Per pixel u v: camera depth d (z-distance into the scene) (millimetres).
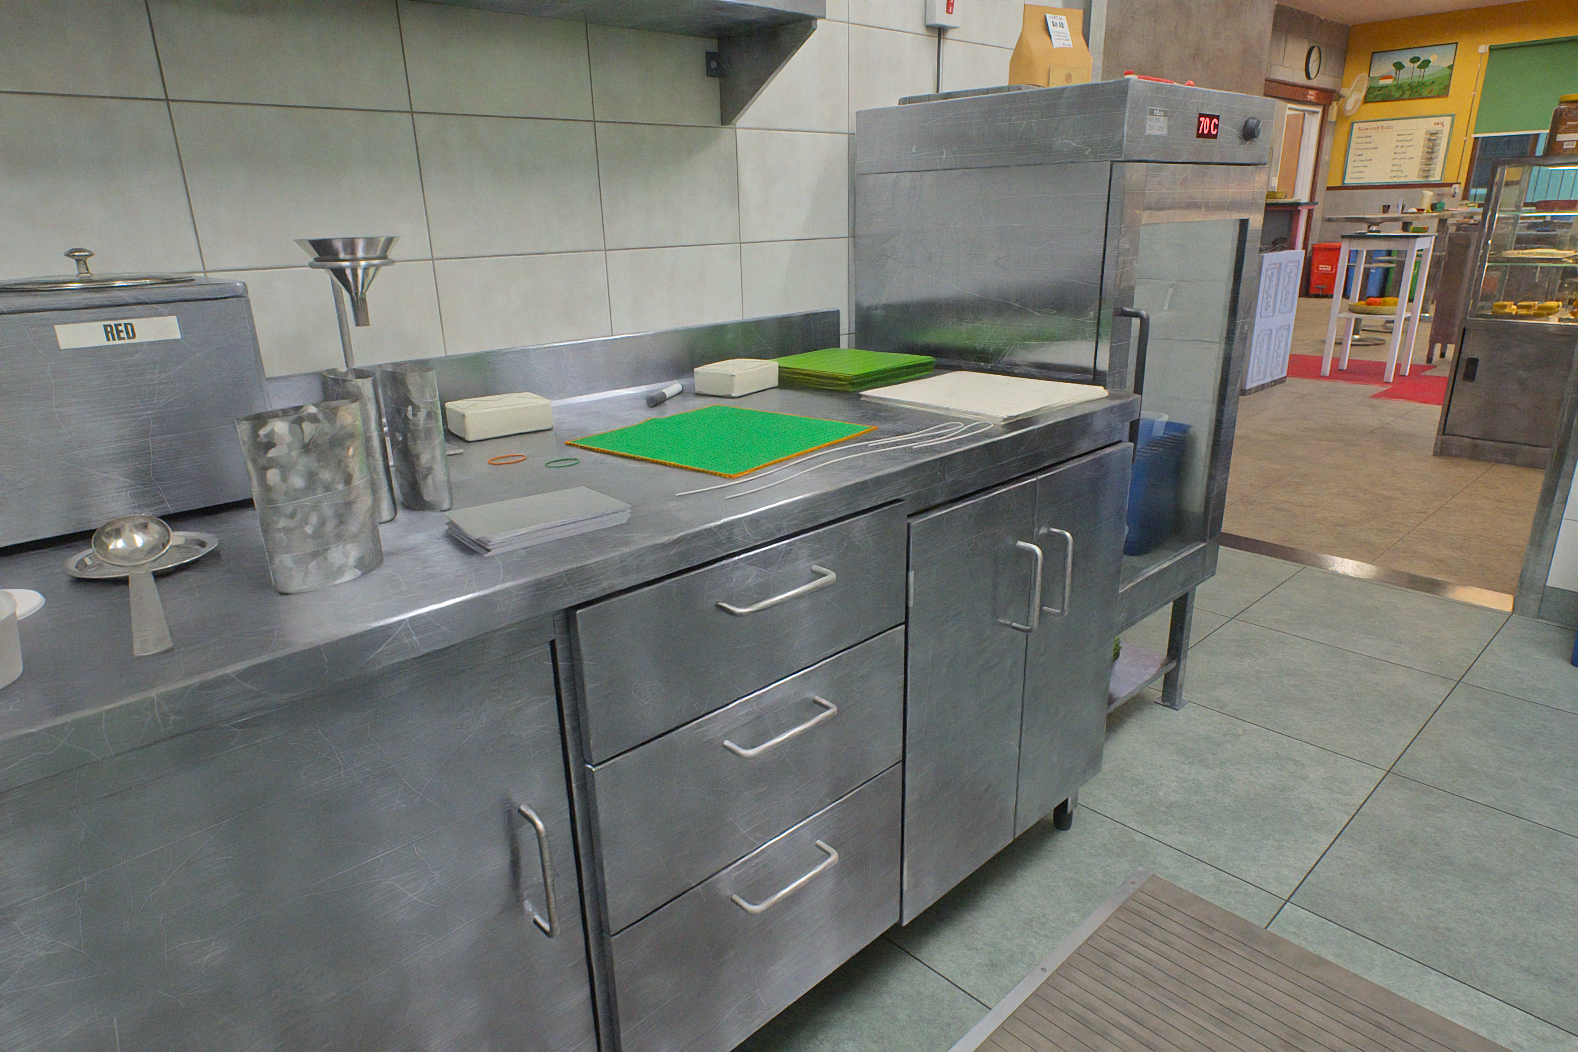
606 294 1609
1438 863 1723
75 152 1088
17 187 1061
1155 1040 1369
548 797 918
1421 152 10569
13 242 1069
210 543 893
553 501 971
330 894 785
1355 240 6051
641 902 1004
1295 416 5257
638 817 973
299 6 1208
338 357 1335
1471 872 1698
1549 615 2680
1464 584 2947
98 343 912
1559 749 2065
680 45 1600
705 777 1029
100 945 674
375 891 813
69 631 735
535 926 943
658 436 1311
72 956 663
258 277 1244
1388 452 4476
